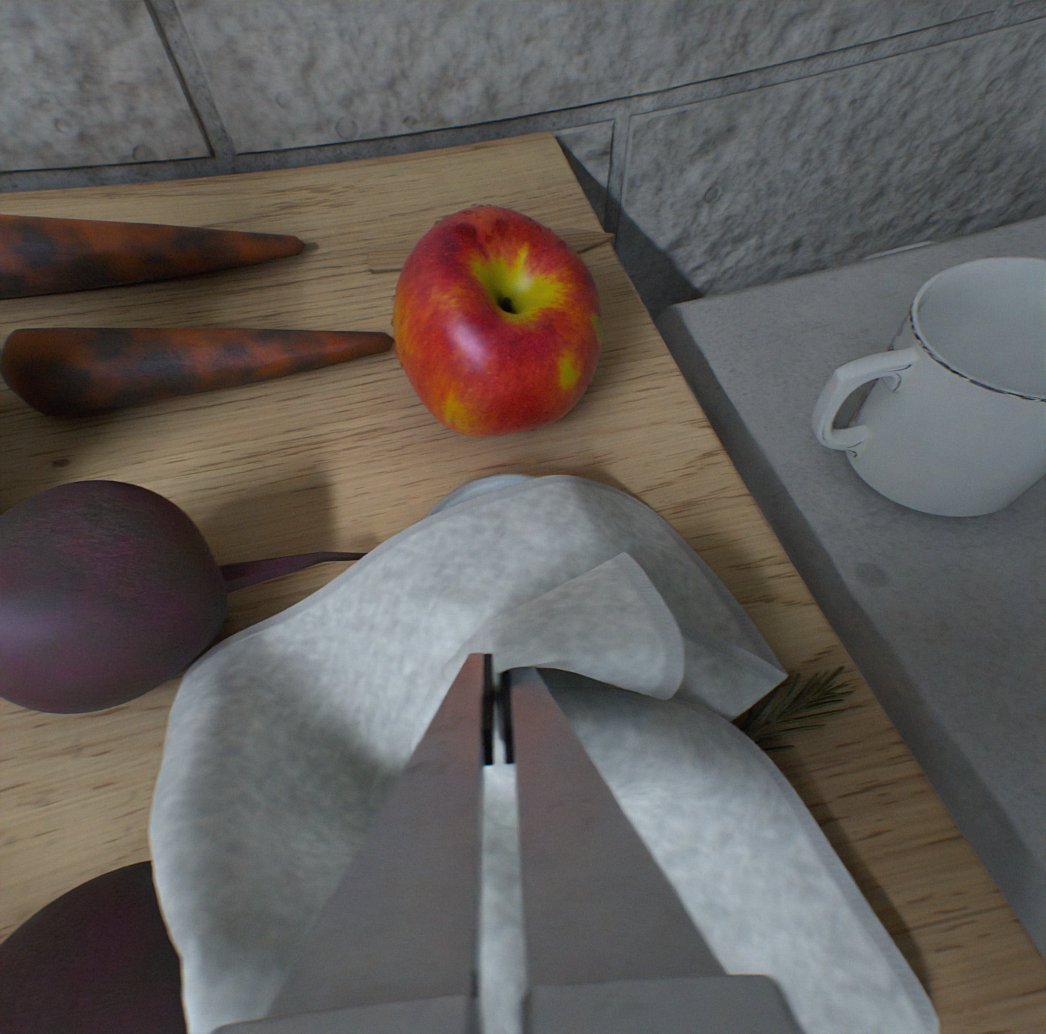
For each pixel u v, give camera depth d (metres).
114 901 0.154
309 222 0.369
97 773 0.213
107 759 0.215
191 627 0.203
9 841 0.204
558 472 0.274
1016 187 0.561
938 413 0.277
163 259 0.328
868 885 0.193
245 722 0.195
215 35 0.351
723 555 0.251
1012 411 0.261
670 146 0.450
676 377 0.302
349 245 0.359
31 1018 0.135
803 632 0.233
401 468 0.276
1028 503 0.322
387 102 0.388
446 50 0.378
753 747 0.193
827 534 0.314
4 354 0.270
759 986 0.078
